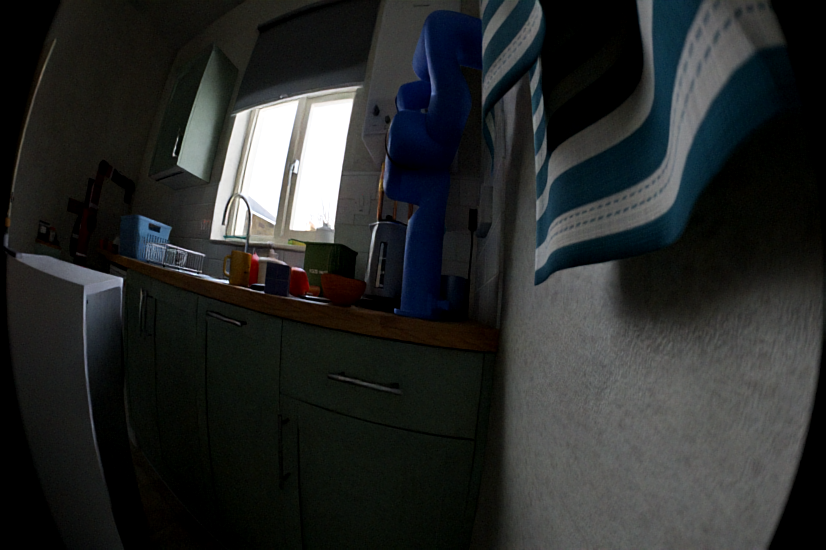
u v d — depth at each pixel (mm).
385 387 507
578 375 166
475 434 512
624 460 93
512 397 355
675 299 74
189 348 652
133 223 917
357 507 538
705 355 51
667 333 78
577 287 184
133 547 216
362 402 553
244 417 604
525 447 263
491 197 671
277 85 1393
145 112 1658
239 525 578
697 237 60
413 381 542
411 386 542
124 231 942
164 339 693
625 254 78
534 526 188
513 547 226
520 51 98
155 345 704
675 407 64
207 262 1363
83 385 187
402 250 793
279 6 1543
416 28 1003
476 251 1125
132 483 394
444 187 619
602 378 132
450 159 554
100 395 271
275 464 570
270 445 577
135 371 733
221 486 600
